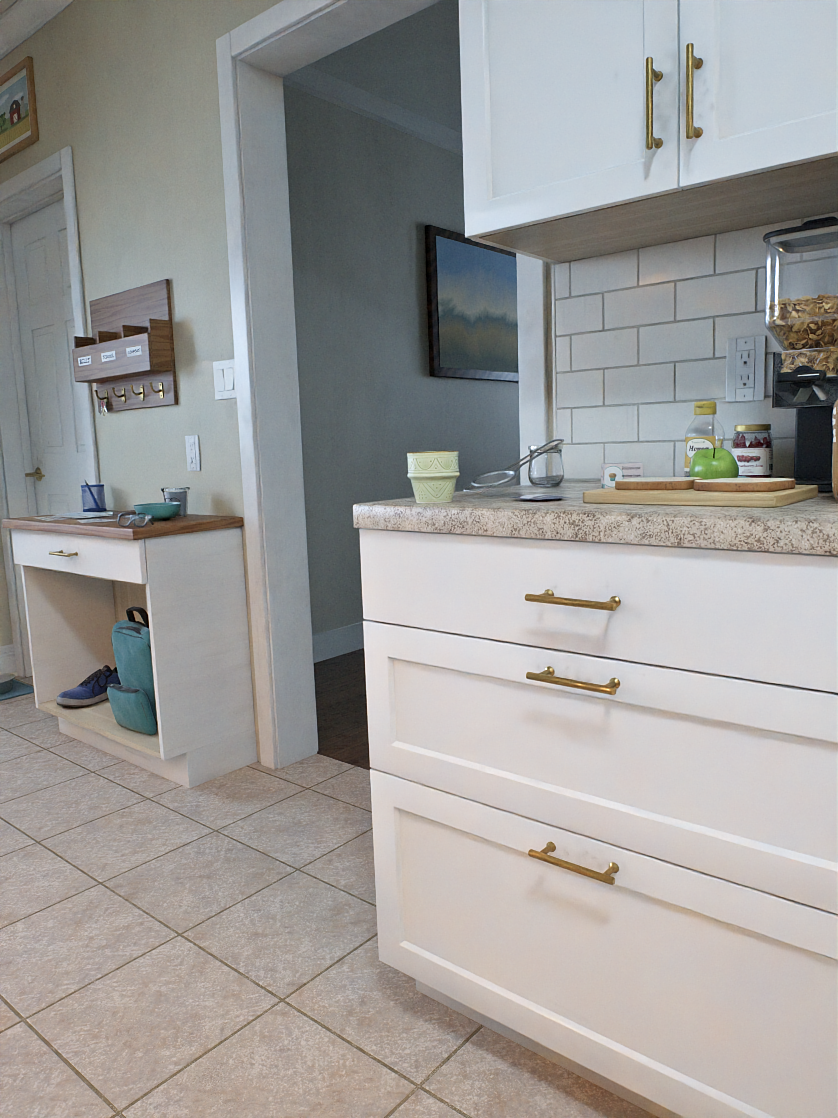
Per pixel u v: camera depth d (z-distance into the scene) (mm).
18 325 3545
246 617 2536
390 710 1292
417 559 1211
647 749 1014
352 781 2426
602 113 1254
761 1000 959
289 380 2464
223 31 2260
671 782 999
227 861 1974
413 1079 1269
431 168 4203
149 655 2455
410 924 1339
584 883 1103
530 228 1390
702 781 972
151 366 2547
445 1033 1368
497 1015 1228
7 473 3564
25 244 3420
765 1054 964
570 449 1718
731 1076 997
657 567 966
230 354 2426
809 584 856
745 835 946
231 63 2235
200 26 2322
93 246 2845
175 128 2458
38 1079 1287
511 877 1185
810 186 1191
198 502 2632
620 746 1039
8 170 3185
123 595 3004
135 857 2006
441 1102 1222
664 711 992
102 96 2691
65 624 2916
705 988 1005
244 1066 1306
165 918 1737
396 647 1264
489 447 4768
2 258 3482
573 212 1305
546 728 1110
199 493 2622
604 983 1103
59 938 1672
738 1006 979
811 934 902
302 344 3610
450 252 4310
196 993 1490
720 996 993
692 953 1010
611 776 1053
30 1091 1262
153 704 2517
